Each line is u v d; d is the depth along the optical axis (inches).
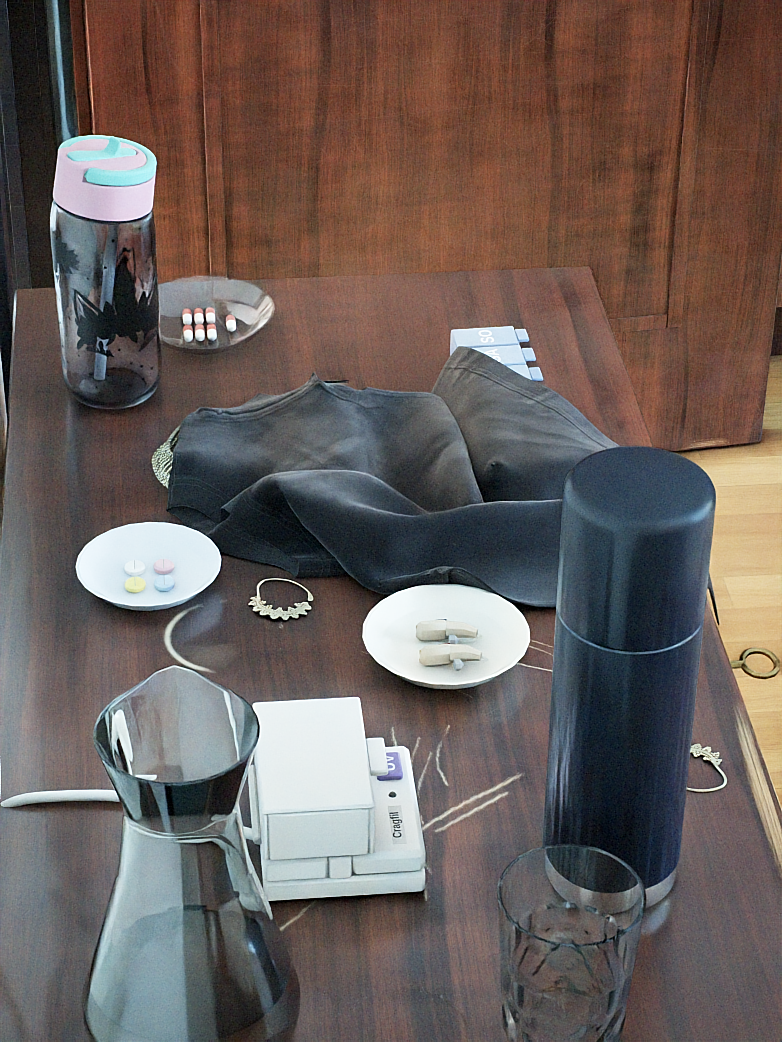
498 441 62.40
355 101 109.94
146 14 105.53
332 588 58.92
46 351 68.22
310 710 50.88
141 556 59.69
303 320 69.82
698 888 50.25
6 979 47.90
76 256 62.72
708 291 119.71
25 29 106.45
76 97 108.73
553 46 110.44
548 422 63.27
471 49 109.68
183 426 63.07
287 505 60.17
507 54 110.19
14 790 52.61
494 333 67.36
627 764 47.10
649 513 44.19
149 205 62.88
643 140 114.16
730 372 122.75
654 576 44.55
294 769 49.29
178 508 61.42
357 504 59.17
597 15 110.02
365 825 48.70
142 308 63.98
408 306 70.56
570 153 113.74
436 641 56.93
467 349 66.27
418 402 64.39
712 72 112.88
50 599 58.44
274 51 107.75
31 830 51.54
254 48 107.47
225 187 111.03
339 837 48.81
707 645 57.16
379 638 56.60
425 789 52.77
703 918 49.51
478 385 64.74
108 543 59.59
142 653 56.70
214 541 60.15
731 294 120.09
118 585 58.67
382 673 56.15
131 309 63.73
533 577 59.21
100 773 53.11
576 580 45.32
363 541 58.52
